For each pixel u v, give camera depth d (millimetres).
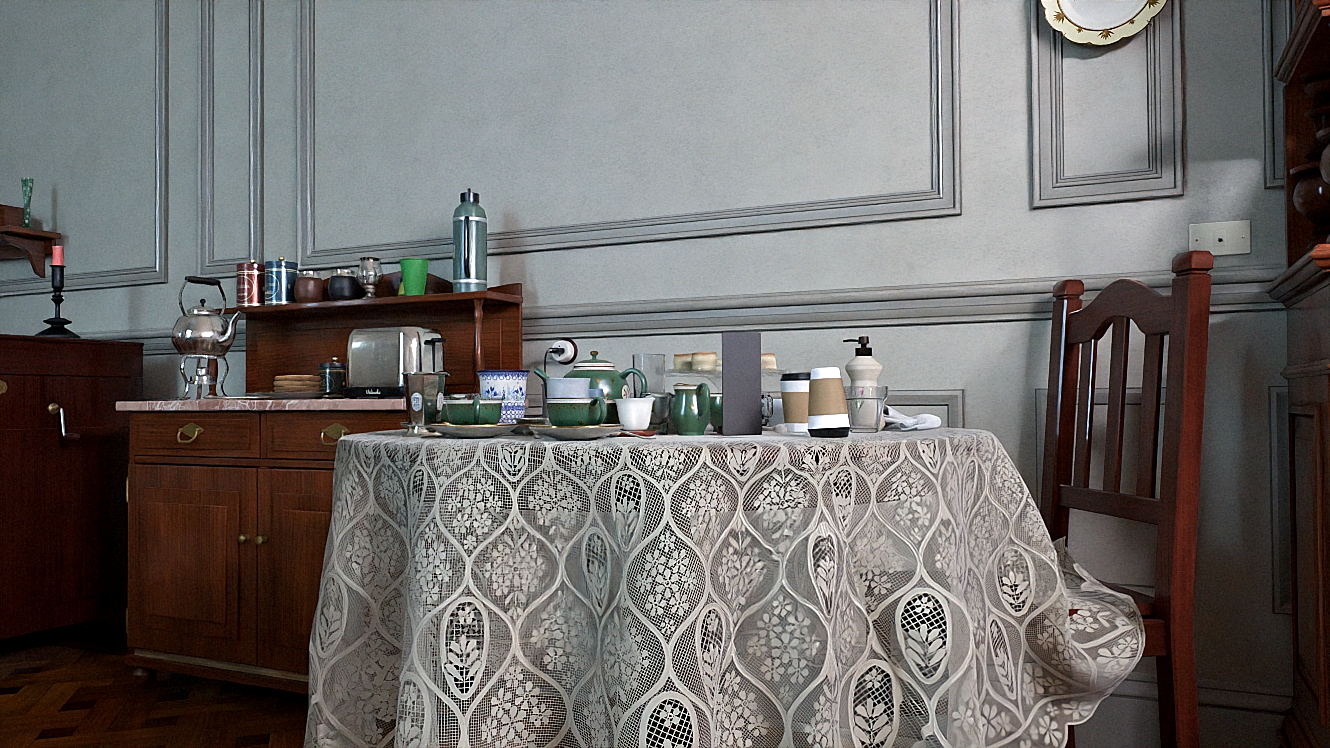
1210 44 2045
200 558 2602
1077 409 2146
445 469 1411
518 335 2699
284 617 2468
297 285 2865
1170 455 1668
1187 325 1652
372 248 2999
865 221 2339
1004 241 2216
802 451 1251
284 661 2481
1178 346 1669
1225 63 2033
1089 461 1951
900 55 2323
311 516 2434
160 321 3421
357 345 2445
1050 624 1557
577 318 2675
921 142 2299
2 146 3825
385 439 1461
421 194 2934
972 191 2248
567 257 2711
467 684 2454
